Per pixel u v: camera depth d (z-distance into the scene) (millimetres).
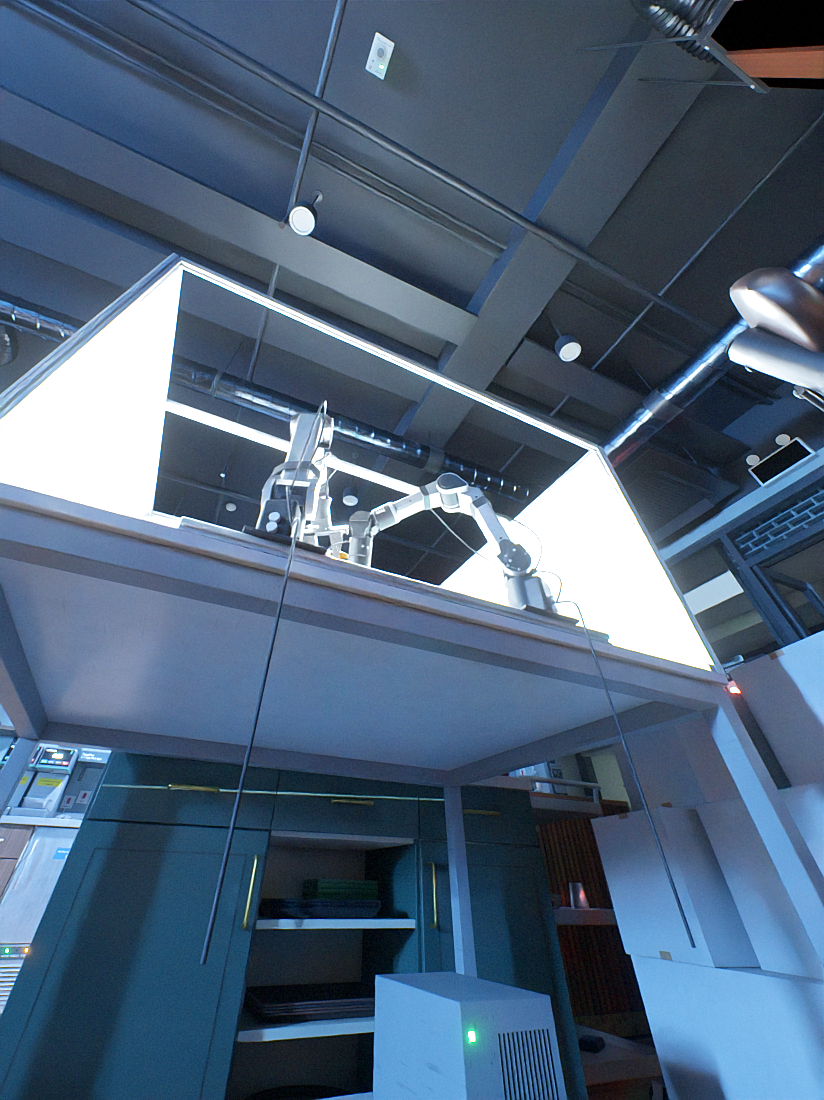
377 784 1484
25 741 1075
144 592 624
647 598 1081
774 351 308
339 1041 1368
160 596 632
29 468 686
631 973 2478
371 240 2474
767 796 716
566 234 2215
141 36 1895
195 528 576
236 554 560
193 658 801
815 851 905
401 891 1419
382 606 621
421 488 1099
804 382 291
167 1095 920
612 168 2012
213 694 947
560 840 2806
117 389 936
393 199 2250
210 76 1985
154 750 1175
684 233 2425
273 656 788
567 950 2421
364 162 2210
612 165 2003
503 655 663
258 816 1292
